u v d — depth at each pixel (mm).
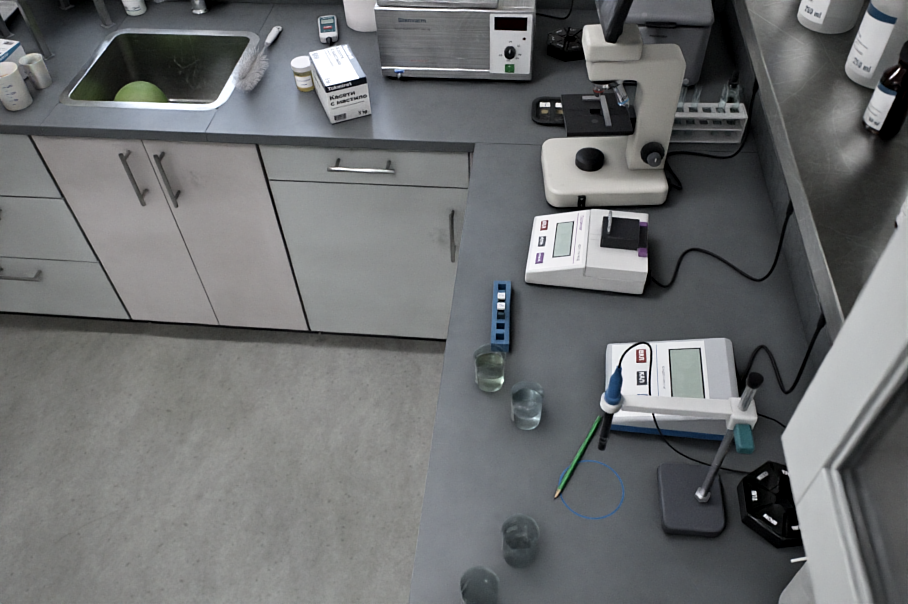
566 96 1533
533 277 1407
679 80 1407
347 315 2332
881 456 511
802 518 492
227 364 2458
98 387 2411
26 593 1971
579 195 1532
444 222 1995
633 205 1555
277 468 2197
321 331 2520
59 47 2073
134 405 2360
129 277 2302
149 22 2152
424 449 2225
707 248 1478
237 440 2264
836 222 692
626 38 1351
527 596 1038
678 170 1640
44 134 1845
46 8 2226
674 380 1201
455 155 1825
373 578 1971
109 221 2125
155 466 2213
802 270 1358
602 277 1376
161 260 2228
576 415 1231
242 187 1975
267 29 2105
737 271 1435
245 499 2133
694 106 1677
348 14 2064
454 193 1916
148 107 1863
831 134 779
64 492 2164
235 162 1913
